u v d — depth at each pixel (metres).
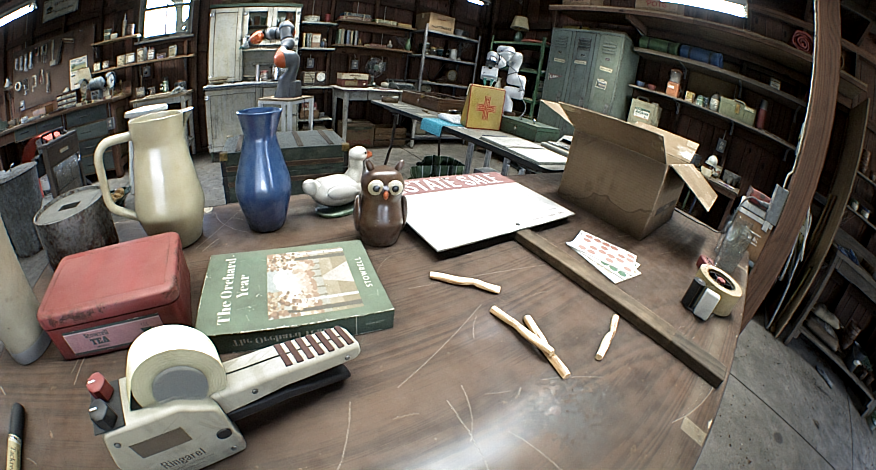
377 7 3.441
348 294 0.339
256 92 2.762
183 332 0.143
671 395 0.253
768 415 0.659
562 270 0.477
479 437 0.228
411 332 0.339
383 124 4.139
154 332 0.129
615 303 0.396
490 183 0.770
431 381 0.281
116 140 0.284
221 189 2.285
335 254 0.405
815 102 0.311
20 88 1.165
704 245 0.669
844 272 0.631
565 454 0.208
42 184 0.957
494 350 0.325
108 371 0.185
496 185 0.762
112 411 0.096
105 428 0.086
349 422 0.229
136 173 0.319
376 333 0.331
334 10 3.279
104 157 2.061
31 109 1.424
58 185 1.002
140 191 0.325
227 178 1.626
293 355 0.208
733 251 0.663
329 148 1.873
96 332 0.188
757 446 0.545
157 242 0.297
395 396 0.261
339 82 3.404
